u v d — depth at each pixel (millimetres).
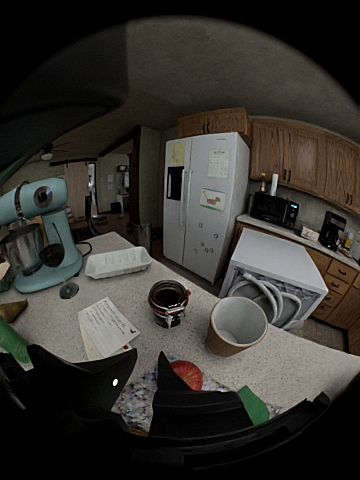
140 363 176
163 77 595
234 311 226
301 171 848
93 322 237
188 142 1169
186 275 1811
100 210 4558
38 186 227
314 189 804
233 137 859
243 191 1335
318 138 512
